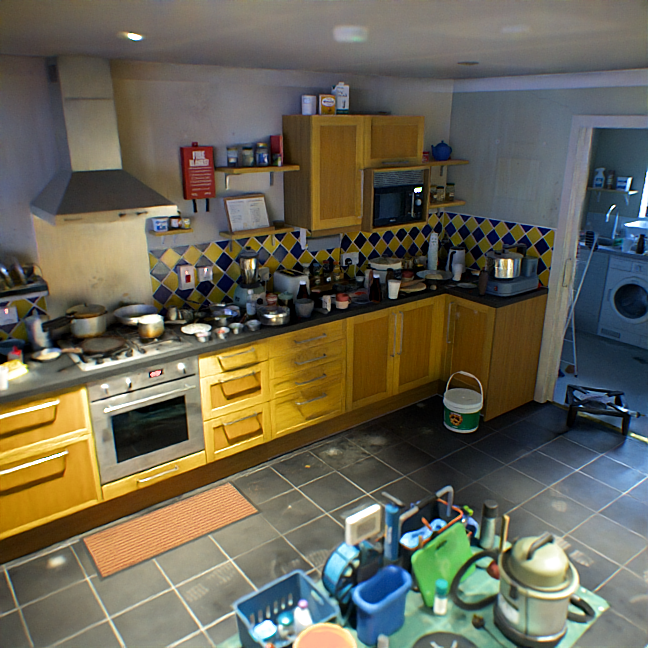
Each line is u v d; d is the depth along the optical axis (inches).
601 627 101.96
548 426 168.03
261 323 141.00
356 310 151.65
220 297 154.00
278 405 145.39
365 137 152.42
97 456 119.67
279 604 103.09
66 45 94.59
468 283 174.20
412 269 188.57
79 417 115.29
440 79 175.58
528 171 169.25
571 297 183.61
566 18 67.03
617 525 127.40
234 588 110.18
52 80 114.25
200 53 106.11
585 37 82.98
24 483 112.21
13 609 105.40
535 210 170.05
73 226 127.05
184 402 128.64
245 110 144.18
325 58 114.56
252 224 148.54
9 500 111.39
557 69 139.12
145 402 122.87
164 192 137.56
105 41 89.32
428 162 174.86
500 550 111.90
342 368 155.00
